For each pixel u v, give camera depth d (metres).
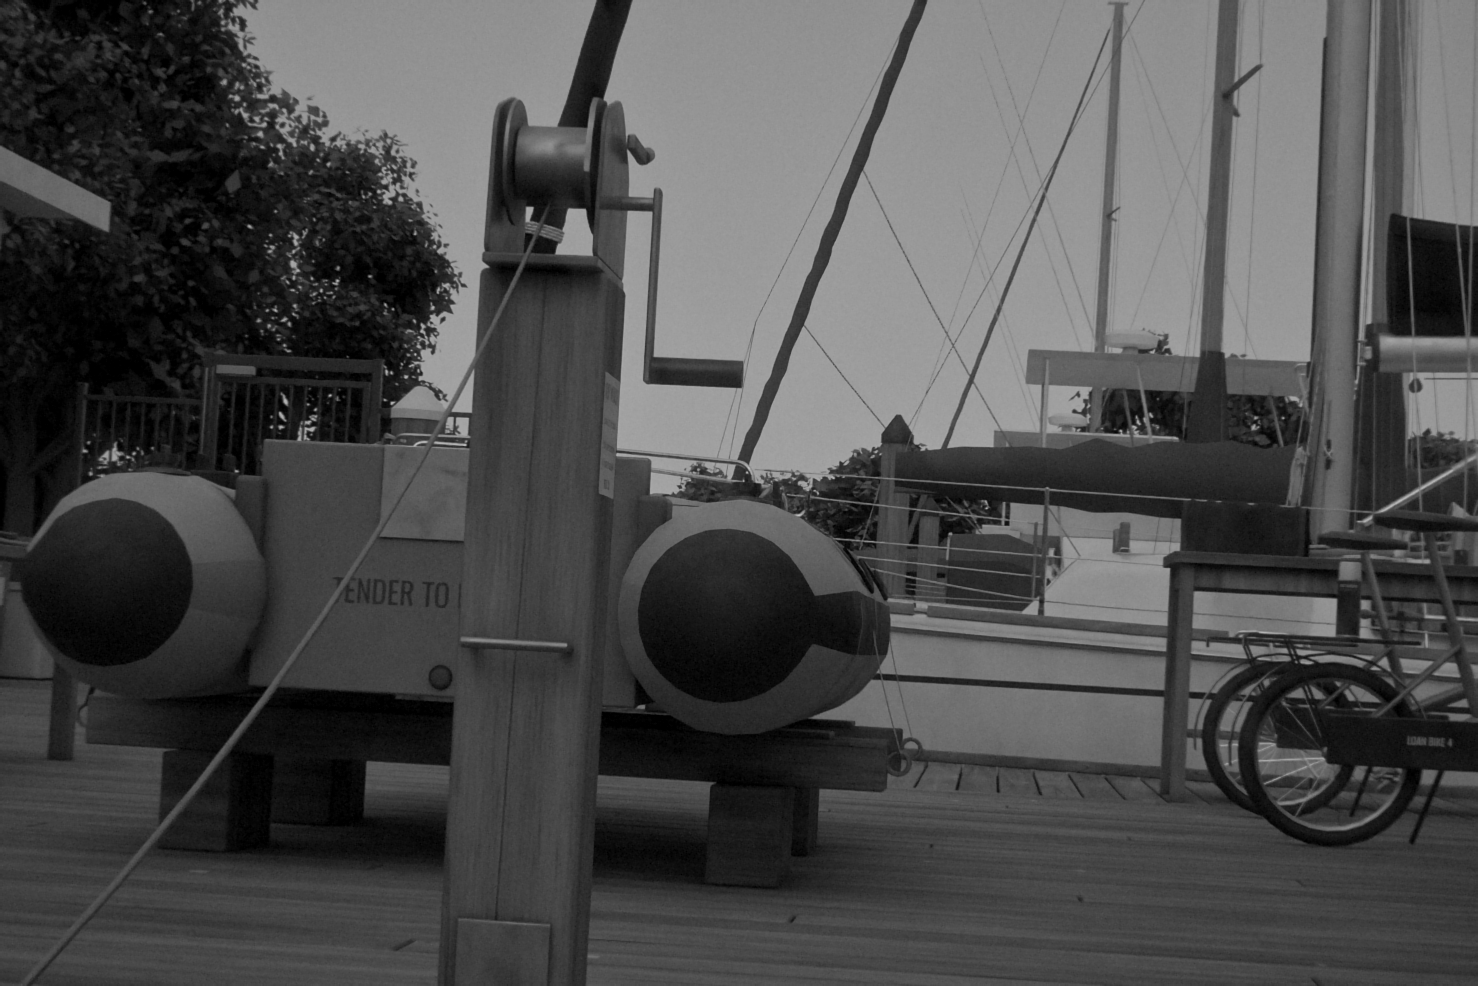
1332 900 5.435
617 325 2.880
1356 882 5.932
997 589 17.982
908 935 4.331
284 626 4.828
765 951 3.995
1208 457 18.729
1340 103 12.961
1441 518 7.079
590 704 2.821
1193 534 11.328
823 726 5.944
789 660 4.448
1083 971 3.964
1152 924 4.727
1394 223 12.893
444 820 6.311
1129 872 5.890
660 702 4.595
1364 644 11.010
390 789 7.376
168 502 4.631
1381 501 17.526
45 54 49.875
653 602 4.454
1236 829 7.682
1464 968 4.271
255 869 4.829
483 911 2.771
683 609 4.385
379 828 5.964
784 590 4.423
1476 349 12.826
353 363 17.580
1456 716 10.891
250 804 5.286
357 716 5.212
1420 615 11.061
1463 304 11.560
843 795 8.351
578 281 2.802
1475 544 11.004
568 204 2.936
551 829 2.769
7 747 8.396
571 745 2.773
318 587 4.827
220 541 4.664
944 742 11.633
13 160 15.068
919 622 11.705
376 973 3.499
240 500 4.820
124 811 6.044
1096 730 11.349
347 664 4.813
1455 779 10.890
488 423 2.802
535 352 2.802
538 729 2.777
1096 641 11.357
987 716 11.549
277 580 4.835
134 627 4.515
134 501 4.590
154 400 17.708
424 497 4.813
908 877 5.448
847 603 4.577
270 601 4.834
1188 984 3.864
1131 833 7.236
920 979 3.760
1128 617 11.894
